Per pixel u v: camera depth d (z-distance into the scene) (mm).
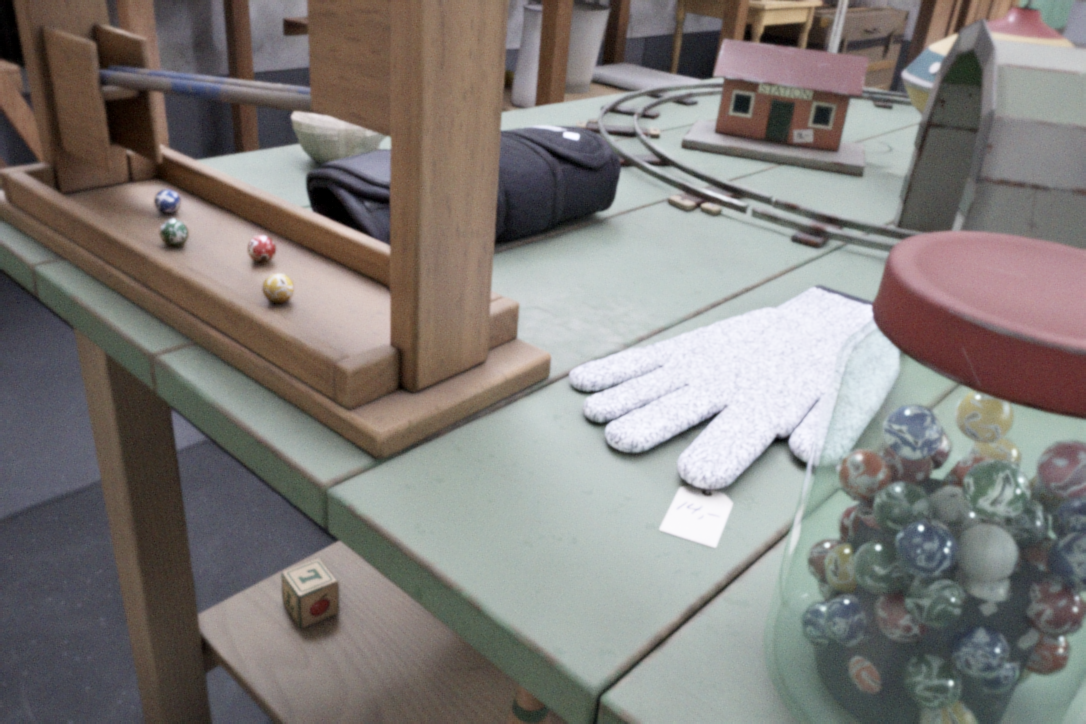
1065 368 193
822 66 844
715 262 608
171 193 557
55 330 1734
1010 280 225
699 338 482
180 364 430
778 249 641
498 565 323
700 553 338
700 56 4085
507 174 581
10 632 1073
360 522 343
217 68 2428
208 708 834
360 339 438
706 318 526
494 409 420
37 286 518
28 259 522
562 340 486
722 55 865
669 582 323
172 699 796
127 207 570
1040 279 228
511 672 303
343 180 544
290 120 2653
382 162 563
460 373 416
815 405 429
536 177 591
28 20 529
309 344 387
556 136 635
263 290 458
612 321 512
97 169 589
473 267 394
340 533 357
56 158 567
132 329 457
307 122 694
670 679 283
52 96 552
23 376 1578
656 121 964
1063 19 6135
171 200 555
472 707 764
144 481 690
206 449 1432
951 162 672
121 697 1004
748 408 417
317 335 438
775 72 848
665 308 534
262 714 999
